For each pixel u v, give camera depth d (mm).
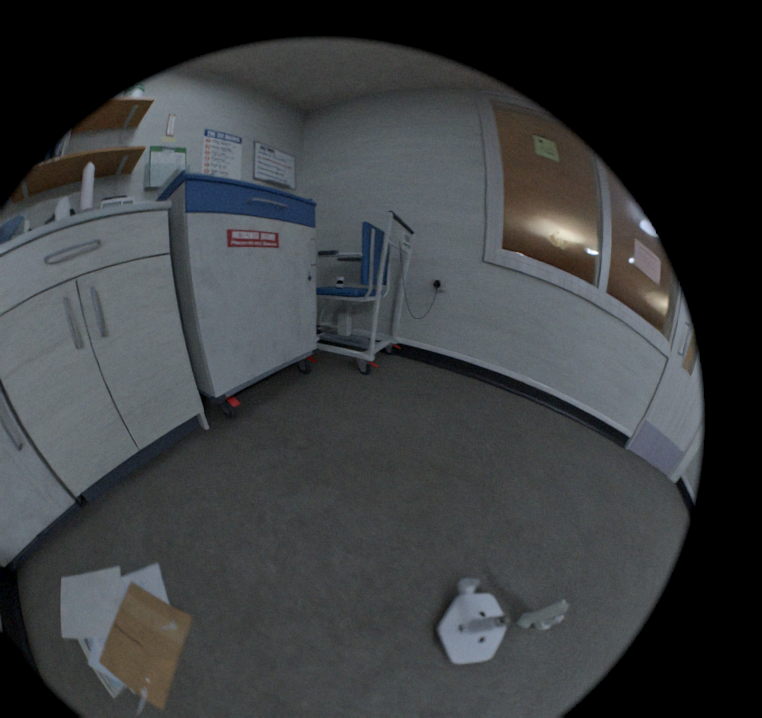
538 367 1027
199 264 539
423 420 945
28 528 241
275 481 683
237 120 487
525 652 177
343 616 362
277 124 669
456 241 968
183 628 295
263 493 643
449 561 443
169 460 734
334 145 869
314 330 1183
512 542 443
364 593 405
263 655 281
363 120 622
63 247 190
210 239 522
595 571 236
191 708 135
